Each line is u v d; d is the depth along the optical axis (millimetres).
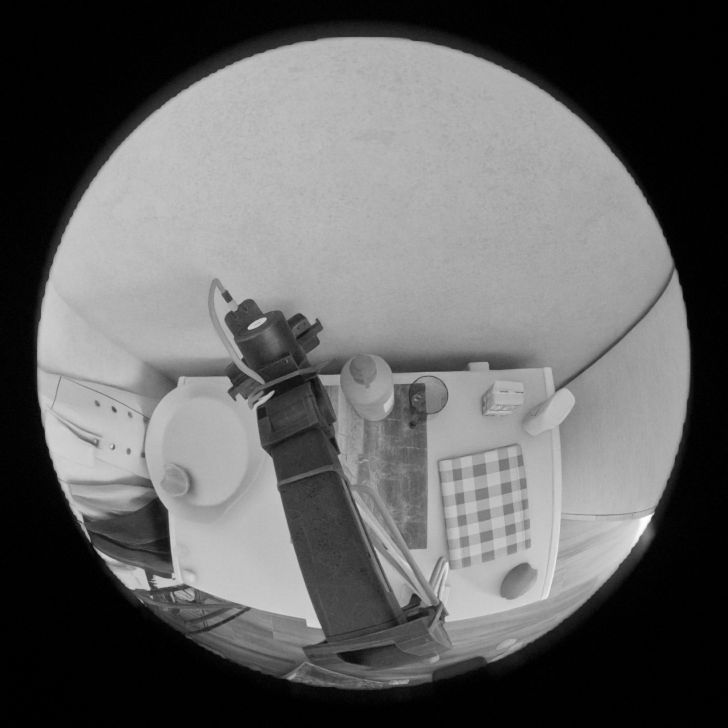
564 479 827
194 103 159
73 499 338
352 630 147
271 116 204
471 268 416
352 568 182
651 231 242
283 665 970
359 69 159
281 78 161
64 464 372
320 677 808
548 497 525
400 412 627
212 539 564
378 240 374
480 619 1035
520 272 413
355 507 249
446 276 438
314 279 451
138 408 666
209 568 537
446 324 572
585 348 646
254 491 599
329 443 288
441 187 289
